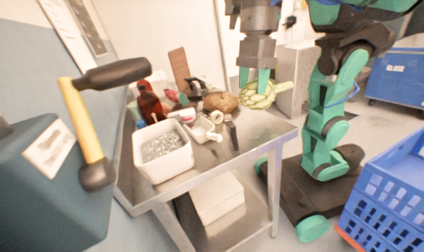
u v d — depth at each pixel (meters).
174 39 1.699
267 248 0.981
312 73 0.805
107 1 1.375
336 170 0.986
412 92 1.558
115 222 0.350
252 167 1.532
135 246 0.395
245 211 0.970
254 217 0.931
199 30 1.757
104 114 0.557
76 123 0.182
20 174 0.116
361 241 0.779
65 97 0.184
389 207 0.605
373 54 0.685
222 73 2.085
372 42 0.643
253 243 1.017
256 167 1.342
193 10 1.654
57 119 0.173
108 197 0.211
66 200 0.142
